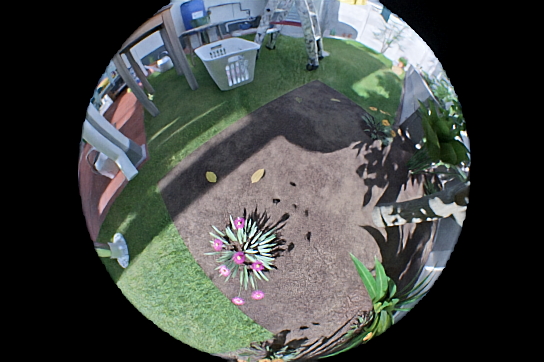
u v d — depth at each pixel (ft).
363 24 6.597
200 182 1.642
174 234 1.320
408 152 2.025
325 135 2.044
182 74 3.137
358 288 1.064
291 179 1.703
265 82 2.683
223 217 1.468
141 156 1.713
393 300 0.438
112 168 1.433
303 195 1.616
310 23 1.849
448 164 0.778
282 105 2.322
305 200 1.589
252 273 1.189
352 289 1.077
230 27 6.053
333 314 0.924
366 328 0.609
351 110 2.391
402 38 4.299
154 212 1.407
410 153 2.019
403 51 5.663
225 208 1.515
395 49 6.283
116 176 1.569
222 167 1.747
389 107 2.675
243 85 2.620
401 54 6.180
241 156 1.828
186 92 2.586
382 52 7.962
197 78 2.891
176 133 2.007
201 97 2.449
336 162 1.834
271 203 1.564
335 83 2.778
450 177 1.342
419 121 1.746
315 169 1.775
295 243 1.370
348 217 1.498
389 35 5.385
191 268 1.160
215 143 1.916
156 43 3.442
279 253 1.319
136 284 0.783
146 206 1.426
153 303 0.713
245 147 1.894
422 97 1.495
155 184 1.586
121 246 0.999
